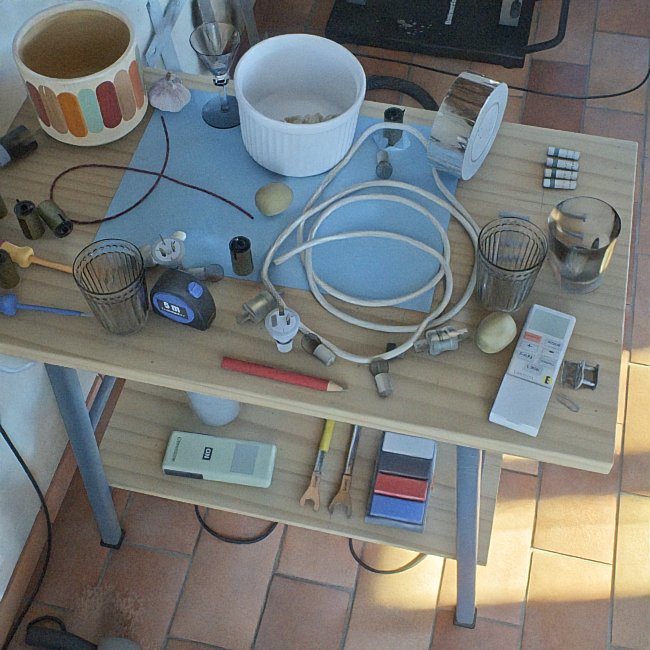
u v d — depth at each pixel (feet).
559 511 6.157
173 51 6.595
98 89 4.051
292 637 5.731
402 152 4.315
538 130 4.391
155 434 5.650
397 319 3.821
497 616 5.787
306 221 4.099
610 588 5.888
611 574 5.936
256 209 4.139
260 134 4.055
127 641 5.505
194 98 4.521
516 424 3.486
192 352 3.744
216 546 6.050
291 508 5.385
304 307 3.857
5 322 3.830
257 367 3.678
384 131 4.295
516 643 5.700
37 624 5.781
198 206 4.152
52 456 5.986
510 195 4.176
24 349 3.768
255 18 8.620
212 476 5.422
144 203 4.164
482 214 4.118
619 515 6.138
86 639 5.729
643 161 7.844
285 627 5.765
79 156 4.328
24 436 5.532
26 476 5.659
